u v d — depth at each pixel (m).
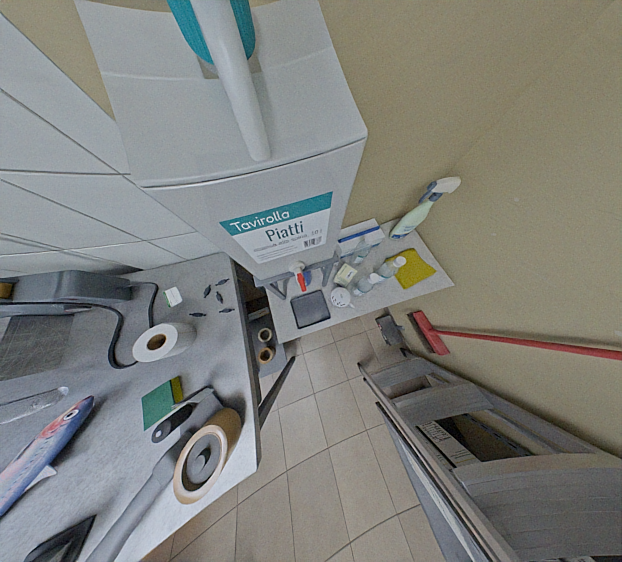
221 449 0.339
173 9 0.150
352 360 1.239
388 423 0.990
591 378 0.528
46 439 0.390
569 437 0.593
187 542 1.030
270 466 1.075
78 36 0.230
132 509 0.344
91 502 0.388
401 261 0.485
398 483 1.051
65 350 0.472
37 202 0.352
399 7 0.272
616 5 0.409
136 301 0.507
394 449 1.087
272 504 1.038
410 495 1.041
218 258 0.550
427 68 0.335
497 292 0.590
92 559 0.338
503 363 0.668
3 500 0.384
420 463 0.745
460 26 0.318
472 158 0.556
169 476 0.346
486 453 0.955
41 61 0.240
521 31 0.368
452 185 0.492
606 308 0.463
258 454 0.393
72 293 0.426
